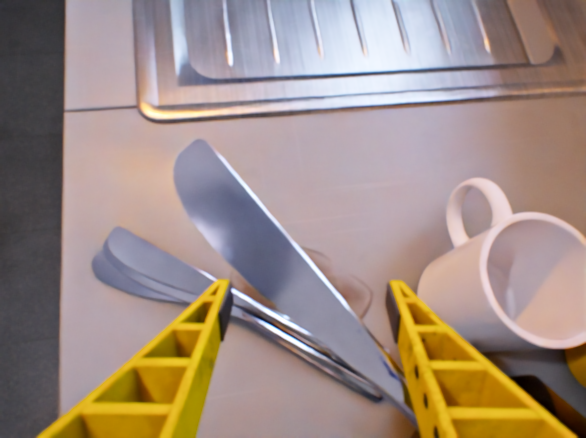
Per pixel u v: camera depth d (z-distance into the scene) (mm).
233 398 300
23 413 1020
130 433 93
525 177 390
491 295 242
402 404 125
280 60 404
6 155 1222
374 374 129
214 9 414
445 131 396
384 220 359
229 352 309
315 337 134
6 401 1024
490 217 372
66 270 314
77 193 334
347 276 339
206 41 400
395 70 415
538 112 416
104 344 301
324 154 372
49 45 1356
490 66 429
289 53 408
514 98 416
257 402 301
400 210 363
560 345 237
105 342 301
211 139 363
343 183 365
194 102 370
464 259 270
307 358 307
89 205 332
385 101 393
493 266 345
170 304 315
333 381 312
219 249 143
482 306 249
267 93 382
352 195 362
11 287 1109
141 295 311
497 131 403
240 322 317
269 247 142
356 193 364
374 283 340
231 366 306
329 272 338
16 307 1095
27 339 1073
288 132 375
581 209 386
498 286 344
